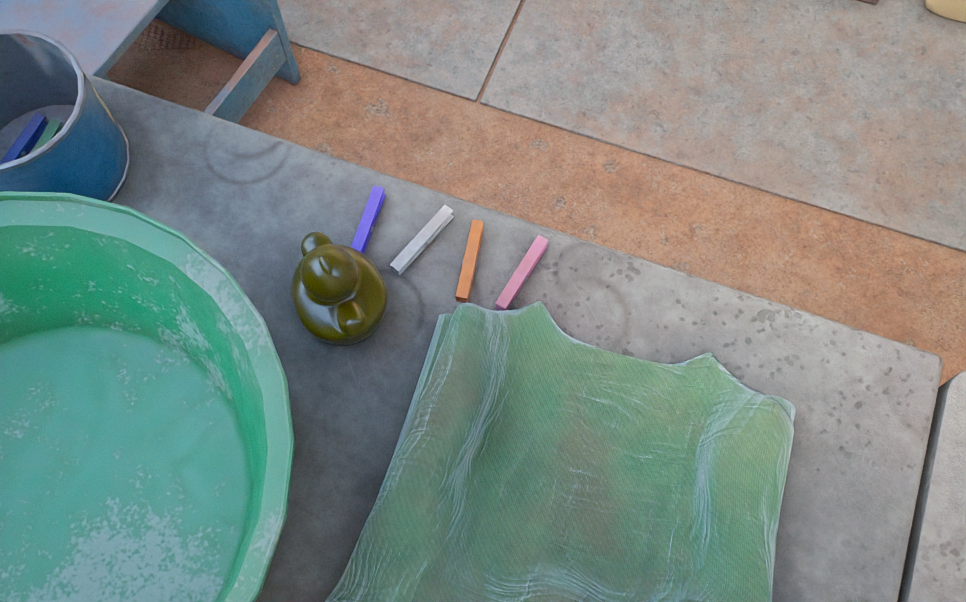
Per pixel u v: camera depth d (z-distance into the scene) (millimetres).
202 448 707
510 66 1854
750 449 654
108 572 672
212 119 830
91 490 695
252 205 795
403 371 735
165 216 791
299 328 750
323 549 681
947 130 1788
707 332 747
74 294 712
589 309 756
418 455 649
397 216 791
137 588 667
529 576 643
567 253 776
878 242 1704
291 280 767
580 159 1778
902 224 1709
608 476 688
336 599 621
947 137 1782
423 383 707
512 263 773
